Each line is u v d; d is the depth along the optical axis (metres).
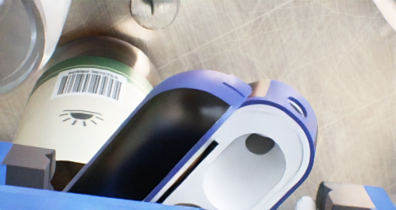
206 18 0.376
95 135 0.311
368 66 0.388
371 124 0.405
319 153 0.416
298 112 0.197
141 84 0.358
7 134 0.415
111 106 0.330
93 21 0.379
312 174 0.423
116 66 0.356
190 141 0.169
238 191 0.202
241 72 0.391
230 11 0.374
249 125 0.190
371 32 0.378
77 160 0.296
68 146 0.302
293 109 0.189
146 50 0.386
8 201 0.129
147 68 0.392
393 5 0.335
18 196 0.132
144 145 0.172
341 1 0.370
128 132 0.176
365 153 0.415
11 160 0.173
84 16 0.377
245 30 0.379
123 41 0.384
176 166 0.171
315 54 0.385
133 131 0.175
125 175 0.175
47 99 0.335
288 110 0.187
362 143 0.412
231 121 0.190
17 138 0.326
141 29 0.380
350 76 0.391
